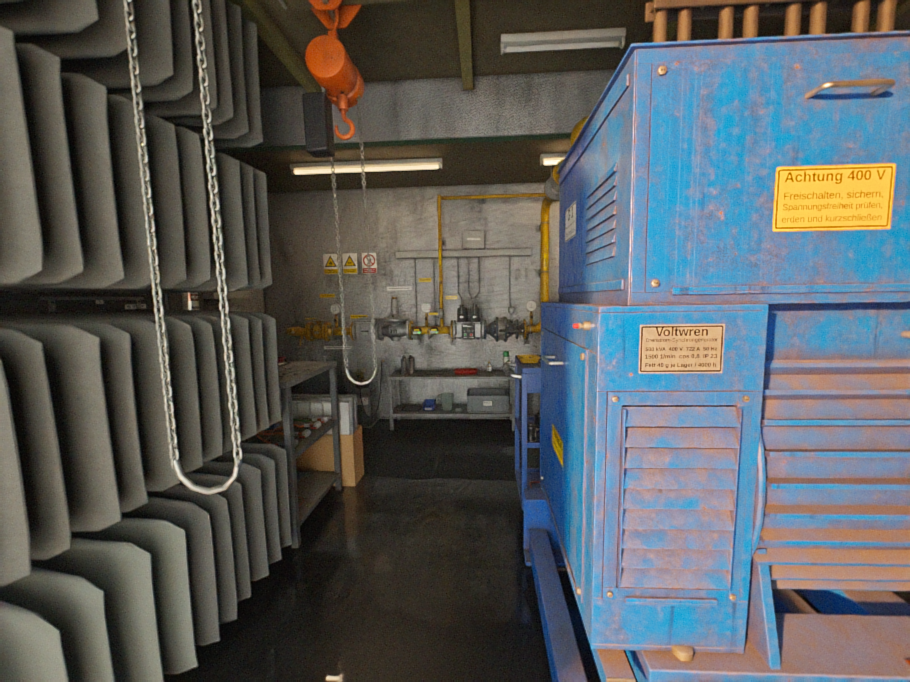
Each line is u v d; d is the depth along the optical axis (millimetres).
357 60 2190
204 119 661
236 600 1513
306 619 1524
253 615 1547
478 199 3797
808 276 700
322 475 2518
